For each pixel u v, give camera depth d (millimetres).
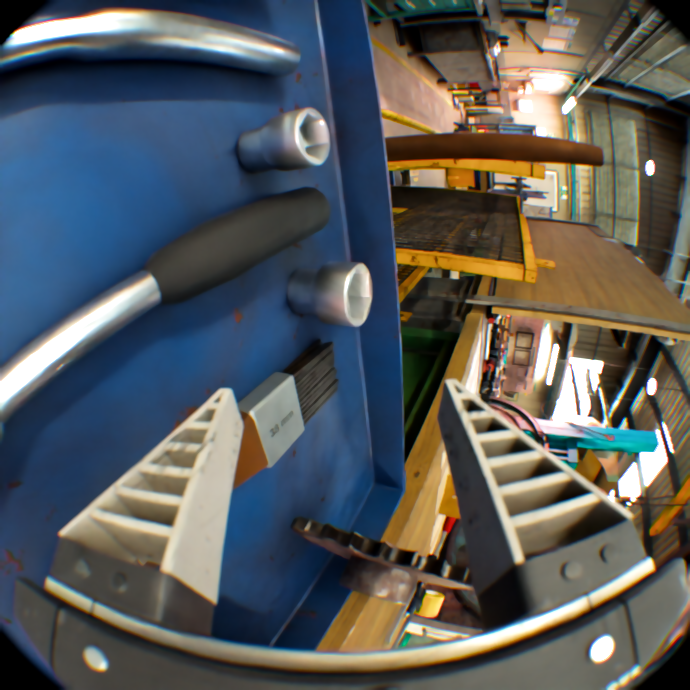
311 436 222
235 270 116
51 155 60
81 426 84
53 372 64
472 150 238
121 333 98
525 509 71
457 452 90
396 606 420
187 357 127
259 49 102
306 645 190
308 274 178
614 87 3488
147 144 92
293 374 178
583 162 197
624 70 2718
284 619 208
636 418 5966
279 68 122
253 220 120
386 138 272
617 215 5917
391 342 257
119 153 83
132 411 104
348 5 142
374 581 163
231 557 155
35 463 66
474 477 76
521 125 4757
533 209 4656
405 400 681
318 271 171
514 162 366
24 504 59
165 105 92
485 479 69
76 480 80
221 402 97
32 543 57
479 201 1217
